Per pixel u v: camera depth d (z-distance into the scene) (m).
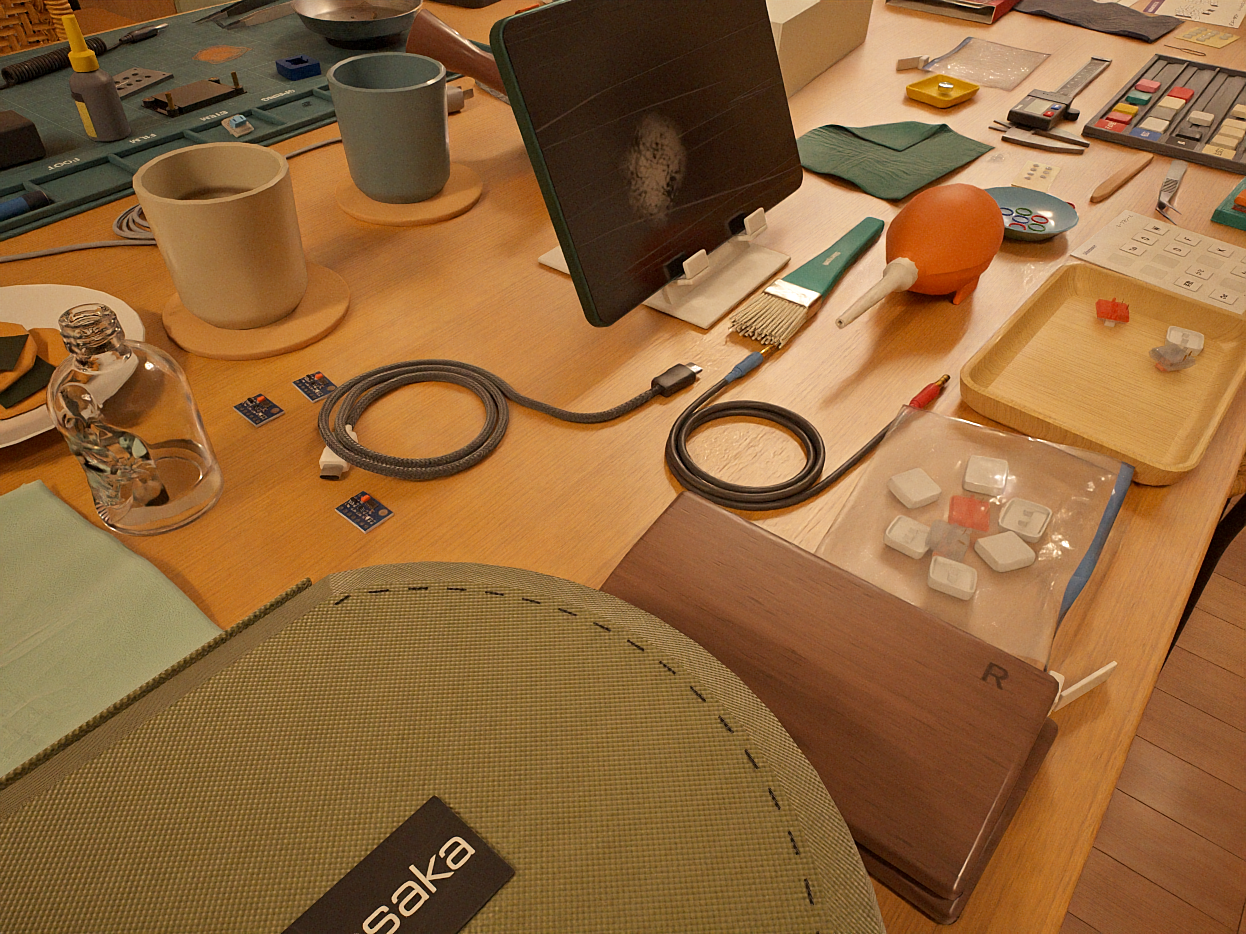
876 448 0.381
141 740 0.191
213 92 0.650
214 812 0.180
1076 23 0.860
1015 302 0.474
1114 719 0.285
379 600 0.221
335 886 0.168
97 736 0.195
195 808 0.180
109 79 0.574
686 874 0.173
